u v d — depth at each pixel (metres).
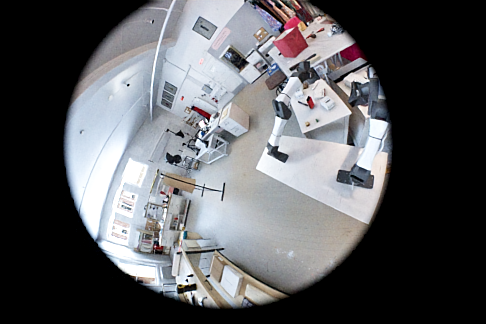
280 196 1.232
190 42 2.715
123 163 3.816
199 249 1.328
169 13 1.047
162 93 5.158
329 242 0.457
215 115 2.773
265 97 2.596
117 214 2.698
